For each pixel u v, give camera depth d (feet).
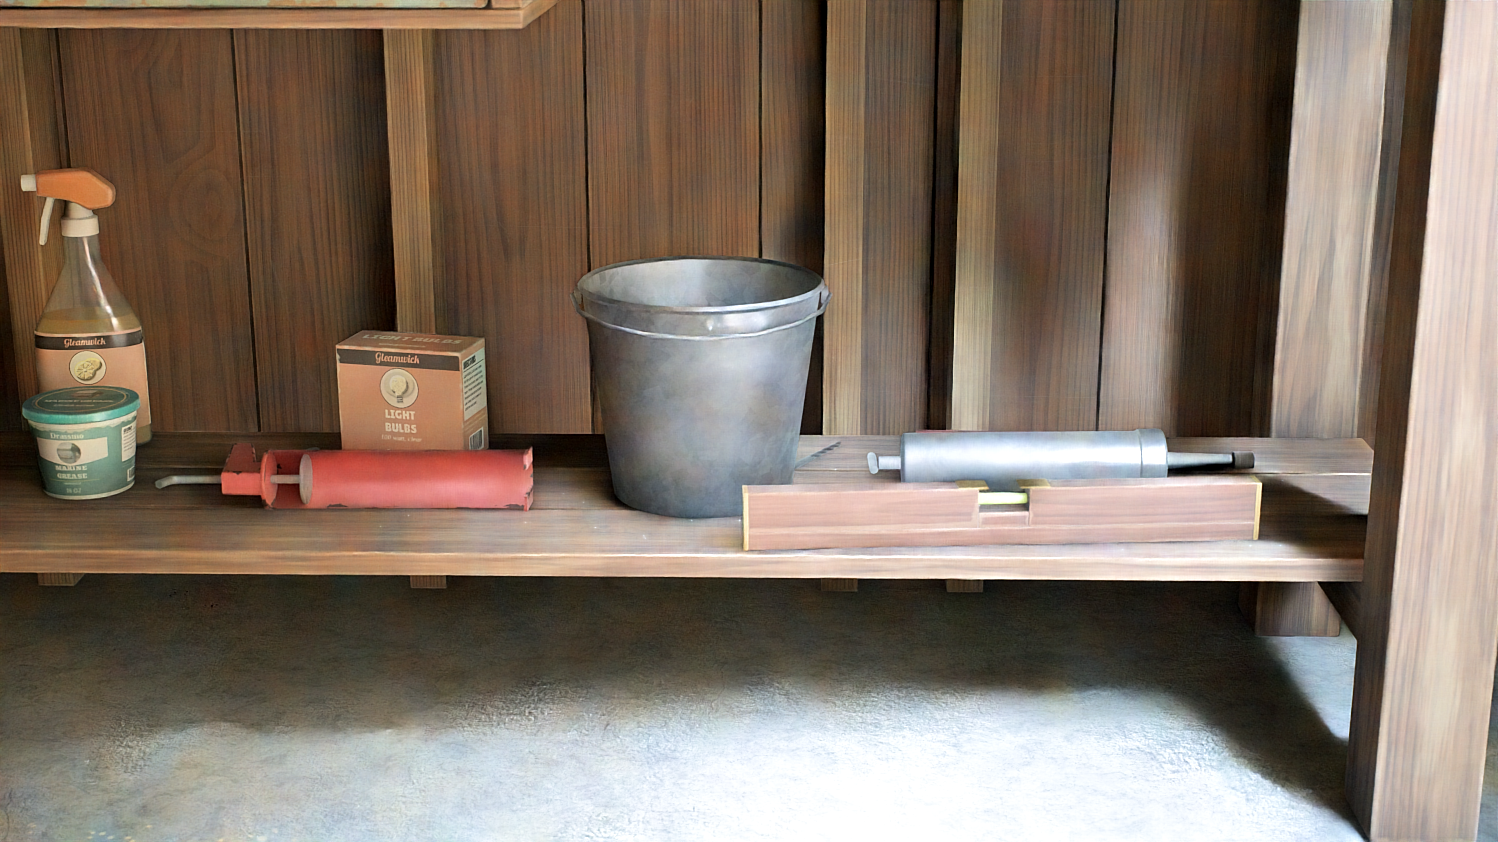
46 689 6.671
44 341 6.619
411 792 5.964
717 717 6.464
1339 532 5.974
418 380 6.526
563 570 5.812
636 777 6.058
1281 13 6.759
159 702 6.573
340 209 7.434
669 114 7.316
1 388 7.647
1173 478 5.900
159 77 7.316
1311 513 6.147
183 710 6.514
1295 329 6.799
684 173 7.373
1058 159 7.335
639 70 7.275
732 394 5.937
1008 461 6.229
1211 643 7.046
